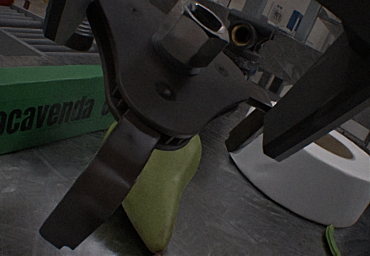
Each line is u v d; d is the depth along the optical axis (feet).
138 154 0.251
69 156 0.769
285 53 2.687
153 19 0.378
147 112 0.273
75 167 0.742
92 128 0.900
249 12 2.641
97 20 0.341
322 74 0.358
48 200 0.613
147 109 0.275
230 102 0.366
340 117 0.329
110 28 0.315
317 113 0.340
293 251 0.771
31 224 0.542
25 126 0.685
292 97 0.399
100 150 0.233
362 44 0.287
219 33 0.332
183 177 0.653
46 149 0.755
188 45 0.319
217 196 0.872
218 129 1.317
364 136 11.913
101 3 0.333
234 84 0.399
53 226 0.260
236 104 0.381
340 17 0.211
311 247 0.815
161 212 0.594
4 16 5.986
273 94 2.444
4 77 0.603
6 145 0.665
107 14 0.327
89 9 0.351
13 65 1.099
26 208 0.569
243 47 1.454
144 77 0.299
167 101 0.298
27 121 0.683
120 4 0.355
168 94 0.307
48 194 0.627
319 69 0.369
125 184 0.233
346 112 0.321
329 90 0.332
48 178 0.669
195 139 0.689
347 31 0.302
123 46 0.309
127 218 0.662
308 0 12.004
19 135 0.683
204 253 0.655
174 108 0.298
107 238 0.591
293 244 0.799
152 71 0.312
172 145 0.300
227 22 2.889
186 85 0.333
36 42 5.080
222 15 2.900
